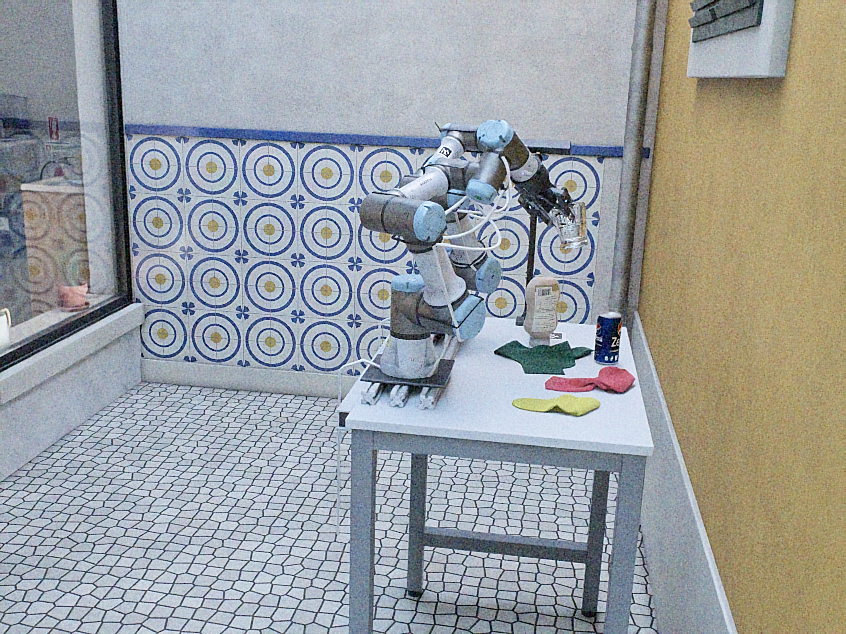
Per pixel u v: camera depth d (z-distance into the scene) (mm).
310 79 4053
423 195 1820
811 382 1358
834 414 1240
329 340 4357
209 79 4121
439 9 3894
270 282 4326
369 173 4119
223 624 2597
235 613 2651
